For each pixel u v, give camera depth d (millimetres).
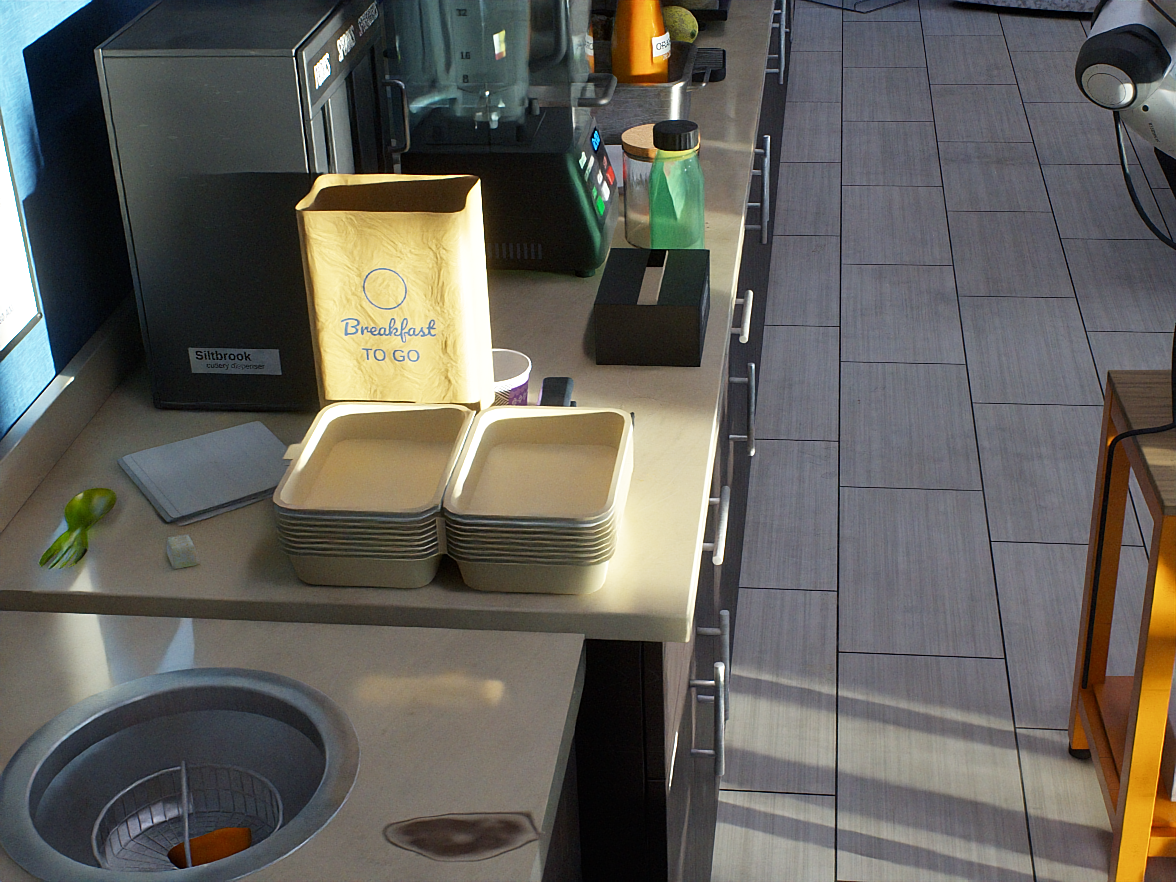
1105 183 5171
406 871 1310
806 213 5048
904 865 2687
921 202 5091
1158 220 4908
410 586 1640
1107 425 2604
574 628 1610
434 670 1530
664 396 1969
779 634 3230
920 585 3355
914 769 2883
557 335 2119
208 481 1811
